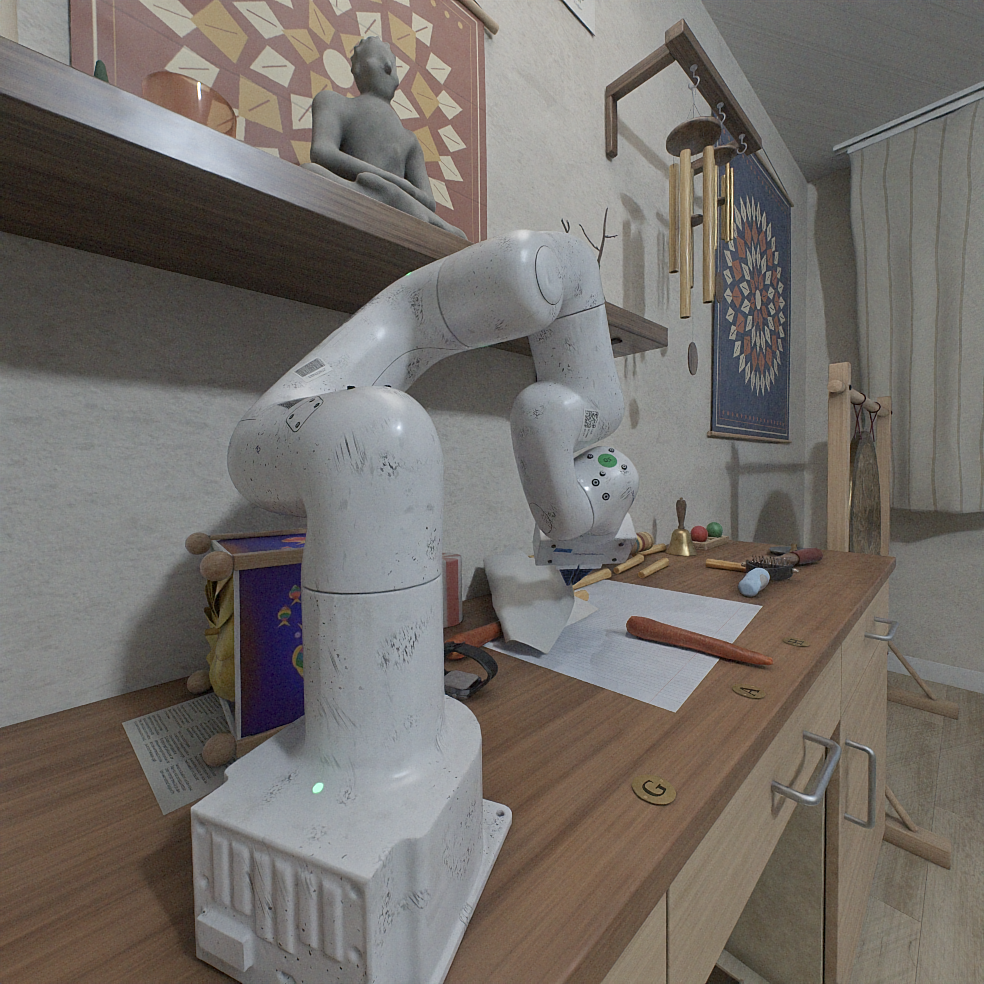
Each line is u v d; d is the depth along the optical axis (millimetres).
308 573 231
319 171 453
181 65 499
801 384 2365
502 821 289
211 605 454
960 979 886
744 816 405
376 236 432
